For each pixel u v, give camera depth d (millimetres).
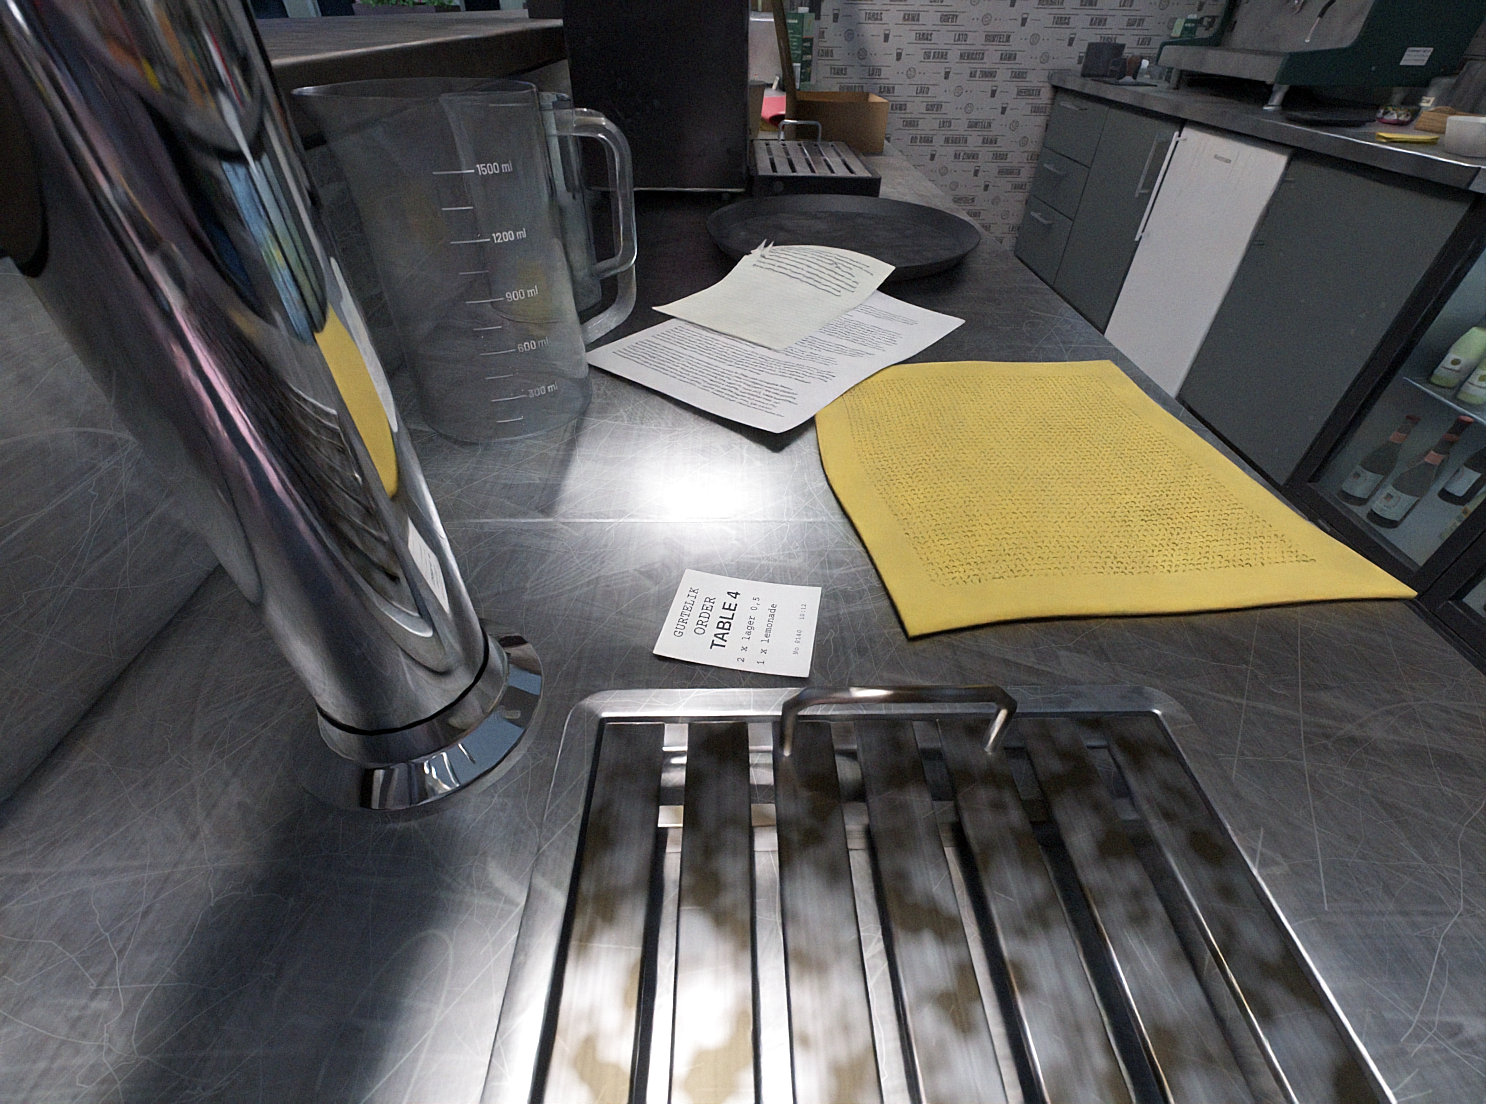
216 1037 183
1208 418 2087
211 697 271
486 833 229
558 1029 164
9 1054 180
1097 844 202
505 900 212
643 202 947
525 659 275
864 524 361
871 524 361
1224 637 307
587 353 539
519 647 280
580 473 404
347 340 161
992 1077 158
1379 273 1537
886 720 236
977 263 750
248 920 206
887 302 638
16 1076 176
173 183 122
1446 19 1842
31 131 111
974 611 311
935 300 653
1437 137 1499
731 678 284
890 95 3043
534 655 280
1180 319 2215
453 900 212
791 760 223
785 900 188
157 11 112
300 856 222
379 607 195
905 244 784
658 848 218
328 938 203
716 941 180
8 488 236
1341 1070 160
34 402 245
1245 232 1935
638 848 199
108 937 202
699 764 221
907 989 172
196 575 319
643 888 190
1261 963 178
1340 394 1636
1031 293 674
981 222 3413
